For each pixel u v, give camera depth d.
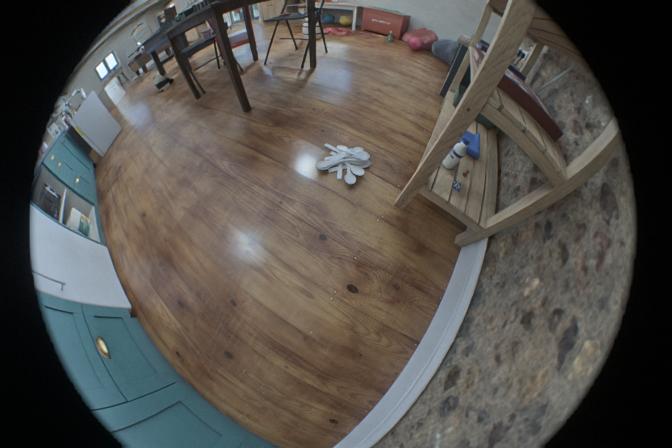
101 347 0.156
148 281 0.593
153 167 0.806
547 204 0.258
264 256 0.664
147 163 0.821
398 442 0.270
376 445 0.314
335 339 0.578
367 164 0.798
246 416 0.438
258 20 2.176
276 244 0.680
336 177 0.777
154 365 0.351
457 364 0.365
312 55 1.007
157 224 0.687
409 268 0.663
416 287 0.640
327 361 0.550
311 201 0.738
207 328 0.560
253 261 0.656
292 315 0.601
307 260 0.665
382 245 0.689
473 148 0.601
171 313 0.561
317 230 0.701
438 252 0.684
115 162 0.861
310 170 0.786
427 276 0.653
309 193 0.749
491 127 0.714
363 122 0.899
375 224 0.715
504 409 0.121
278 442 0.396
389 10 1.269
